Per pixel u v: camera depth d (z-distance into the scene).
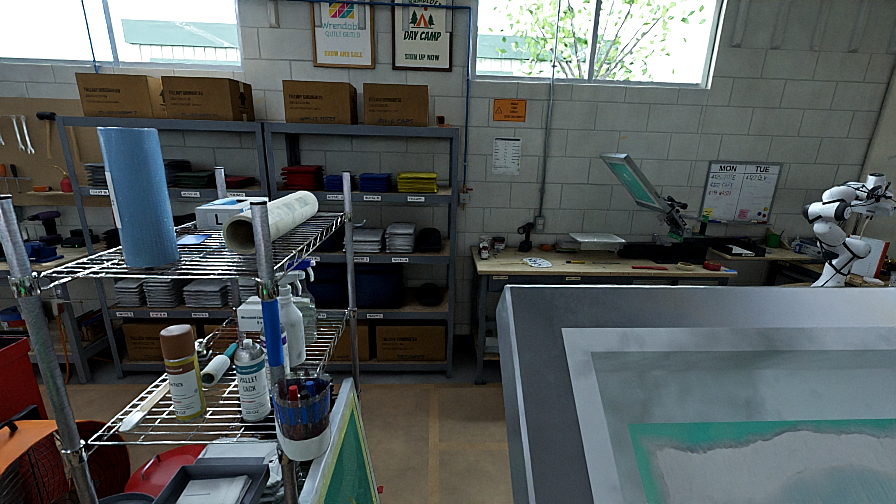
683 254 2.985
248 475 0.887
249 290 2.778
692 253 2.986
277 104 2.856
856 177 3.204
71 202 2.926
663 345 0.199
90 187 2.483
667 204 2.751
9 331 2.883
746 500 0.196
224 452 1.208
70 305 2.660
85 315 2.972
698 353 0.202
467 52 2.815
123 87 2.411
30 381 1.606
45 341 0.794
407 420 2.521
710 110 3.004
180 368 0.920
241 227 1.001
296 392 0.814
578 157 3.061
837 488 0.202
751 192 3.194
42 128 2.776
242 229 1.006
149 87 2.432
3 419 1.506
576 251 3.100
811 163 3.157
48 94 2.771
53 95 2.774
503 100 2.915
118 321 3.187
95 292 3.189
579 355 0.194
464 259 3.250
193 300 2.765
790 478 0.203
